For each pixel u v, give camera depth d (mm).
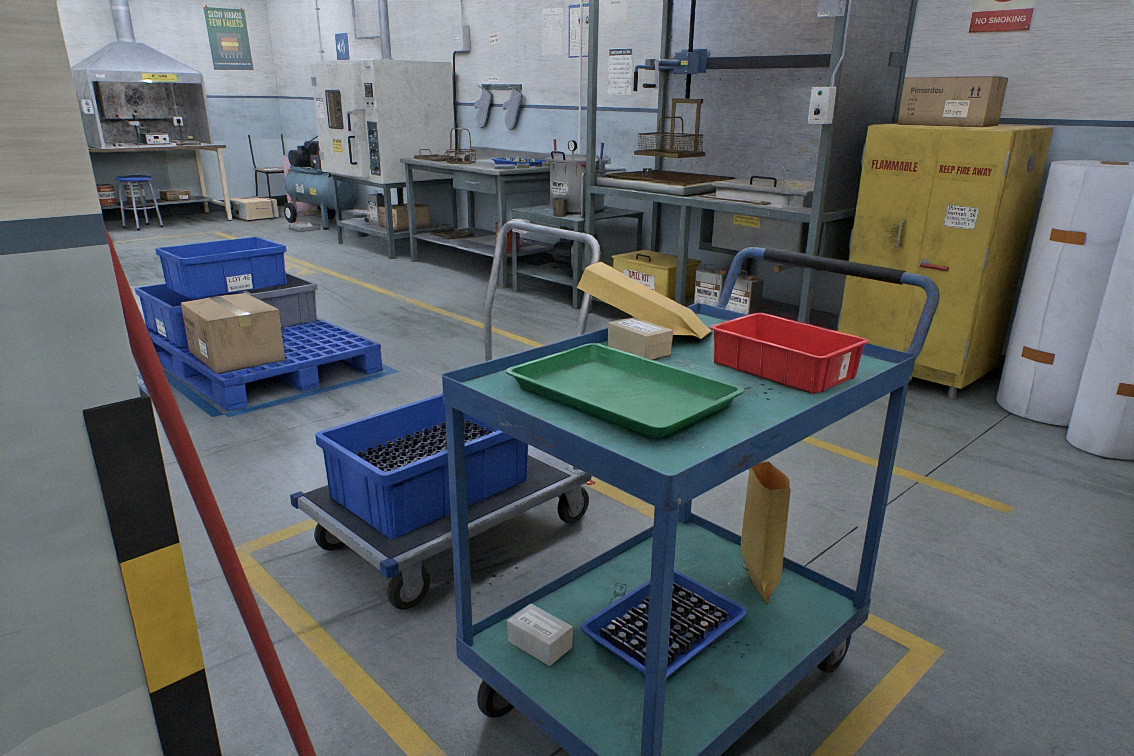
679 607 1721
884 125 3400
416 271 5849
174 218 8022
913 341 1603
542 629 1598
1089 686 1816
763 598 1786
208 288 3729
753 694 1510
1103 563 2293
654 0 4700
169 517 721
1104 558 2318
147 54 7287
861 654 1905
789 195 3708
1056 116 3354
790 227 3745
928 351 3463
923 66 3690
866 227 3531
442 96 6164
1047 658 1903
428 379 3672
